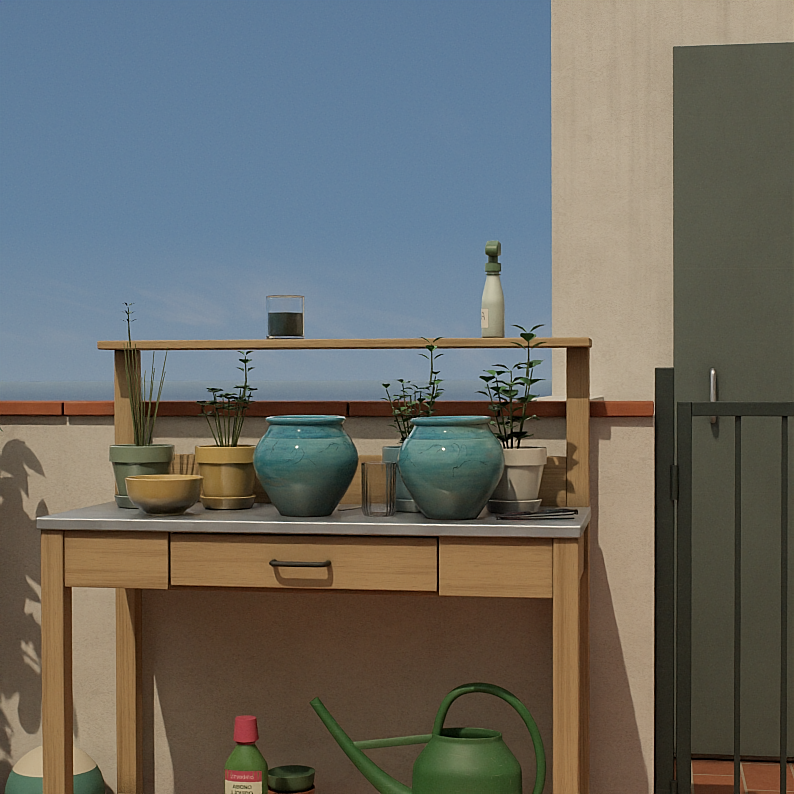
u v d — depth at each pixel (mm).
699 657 4281
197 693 3225
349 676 3166
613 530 3066
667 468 3071
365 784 3163
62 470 3274
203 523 2730
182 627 3230
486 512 2884
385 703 3153
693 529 4280
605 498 3069
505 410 3083
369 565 2695
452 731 2894
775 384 4236
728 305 4256
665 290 4321
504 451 2833
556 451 3085
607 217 4348
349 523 2683
